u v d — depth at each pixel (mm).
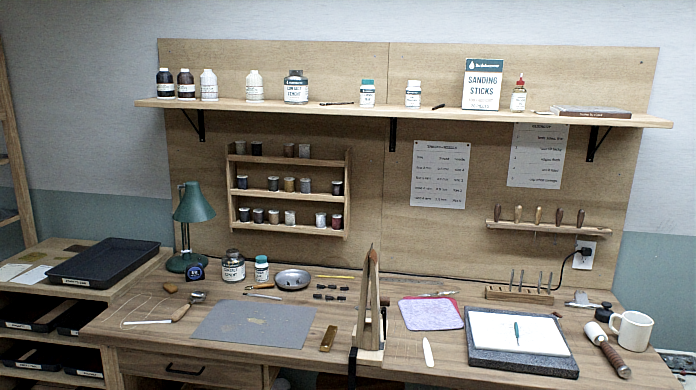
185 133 1969
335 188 1870
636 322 1533
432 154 1829
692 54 1612
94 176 2120
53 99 2044
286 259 2062
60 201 2186
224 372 1537
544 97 1707
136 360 1581
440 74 1742
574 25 1644
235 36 1842
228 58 1851
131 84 1967
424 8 1705
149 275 1917
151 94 1965
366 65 1775
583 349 1495
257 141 1905
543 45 1660
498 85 1614
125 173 2090
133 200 2123
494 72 1605
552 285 1902
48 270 1798
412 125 1811
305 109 1656
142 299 1736
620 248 1838
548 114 1594
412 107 1659
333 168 1910
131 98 1985
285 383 2143
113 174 2101
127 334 1525
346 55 1776
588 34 1645
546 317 1611
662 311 1882
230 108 1699
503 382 1341
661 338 1914
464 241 1910
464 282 1912
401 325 1605
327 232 1907
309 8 1768
